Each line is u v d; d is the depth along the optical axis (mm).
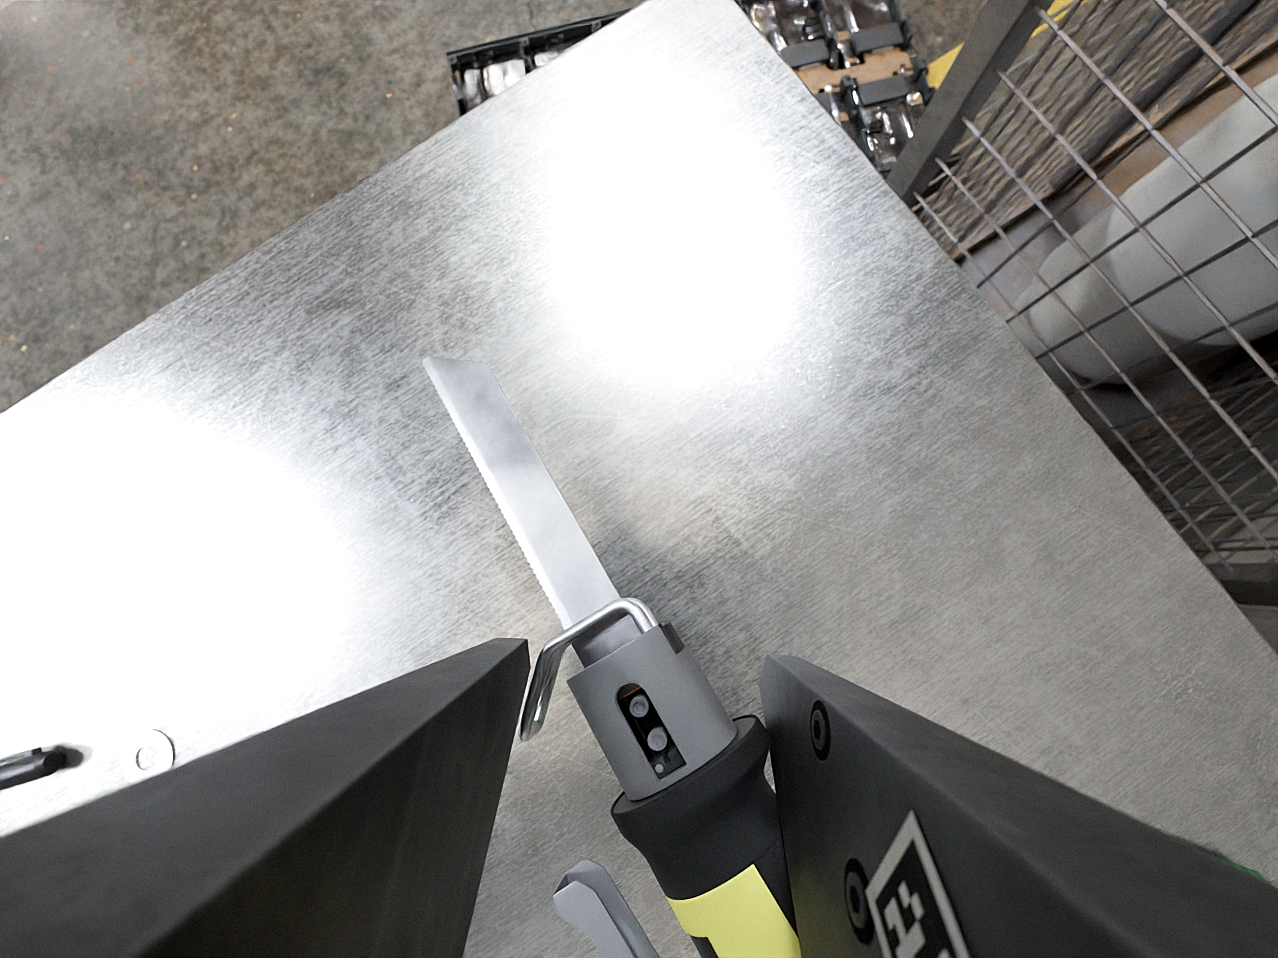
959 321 244
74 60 1356
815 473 237
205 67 1336
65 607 243
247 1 1357
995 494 233
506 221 259
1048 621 225
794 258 251
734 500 237
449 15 1326
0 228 1300
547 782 225
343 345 254
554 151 263
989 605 227
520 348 251
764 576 232
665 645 105
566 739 227
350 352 254
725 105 263
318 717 58
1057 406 237
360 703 64
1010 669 223
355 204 264
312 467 247
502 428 125
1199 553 693
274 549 243
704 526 236
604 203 259
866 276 248
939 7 1273
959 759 58
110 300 1261
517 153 264
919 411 239
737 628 230
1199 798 214
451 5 1330
